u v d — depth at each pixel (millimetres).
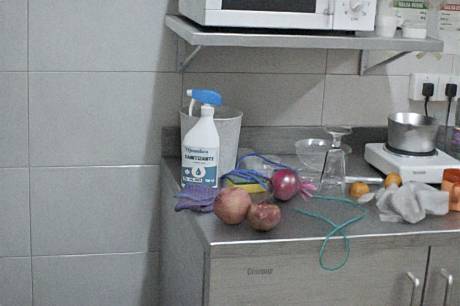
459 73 2477
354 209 1925
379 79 2408
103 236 2317
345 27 1914
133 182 2294
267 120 2349
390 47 1947
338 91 2383
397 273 1835
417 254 1835
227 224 1776
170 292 2183
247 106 2319
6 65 2100
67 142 2207
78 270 2327
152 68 2211
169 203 2172
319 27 1894
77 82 2166
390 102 2441
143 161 2283
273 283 1753
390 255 1815
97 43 2150
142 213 2329
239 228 1756
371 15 1923
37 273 2295
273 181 1929
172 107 2260
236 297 1738
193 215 1828
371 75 2398
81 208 2274
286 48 2299
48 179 2223
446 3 2394
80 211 2276
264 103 2331
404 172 2101
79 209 2273
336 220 1843
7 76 2110
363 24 1924
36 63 2121
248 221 1734
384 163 2193
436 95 2437
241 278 1727
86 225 2293
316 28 1894
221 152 2087
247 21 1843
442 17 2402
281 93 2336
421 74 2409
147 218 2338
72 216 2274
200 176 1977
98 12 2126
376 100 2426
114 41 2161
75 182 2247
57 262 2302
